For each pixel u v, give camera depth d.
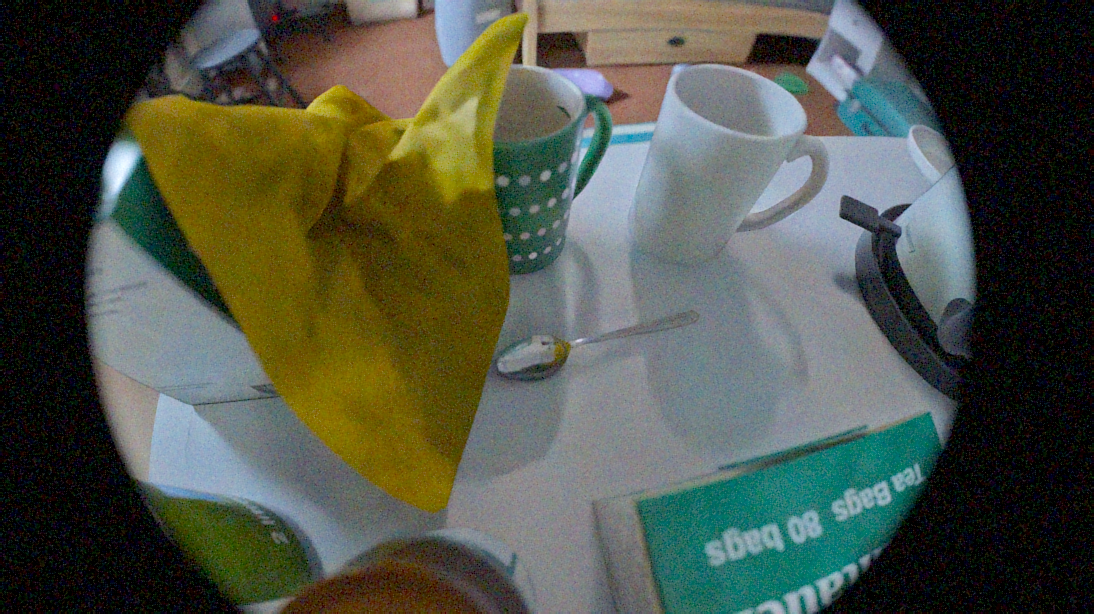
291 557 0.143
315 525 0.179
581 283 0.260
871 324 0.243
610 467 0.198
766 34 2.227
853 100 1.571
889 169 0.337
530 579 0.159
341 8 2.391
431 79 1.808
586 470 0.197
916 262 0.217
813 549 0.107
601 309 0.249
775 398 0.217
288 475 0.192
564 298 0.253
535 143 0.167
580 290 0.257
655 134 0.218
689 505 0.117
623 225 0.288
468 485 0.193
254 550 0.124
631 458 0.200
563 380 0.223
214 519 0.119
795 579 0.103
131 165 0.095
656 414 0.213
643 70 1.875
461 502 0.188
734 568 0.106
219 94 1.814
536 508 0.187
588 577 0.170
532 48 1.732
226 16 1.534
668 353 0.233
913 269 0.220
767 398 0.217
